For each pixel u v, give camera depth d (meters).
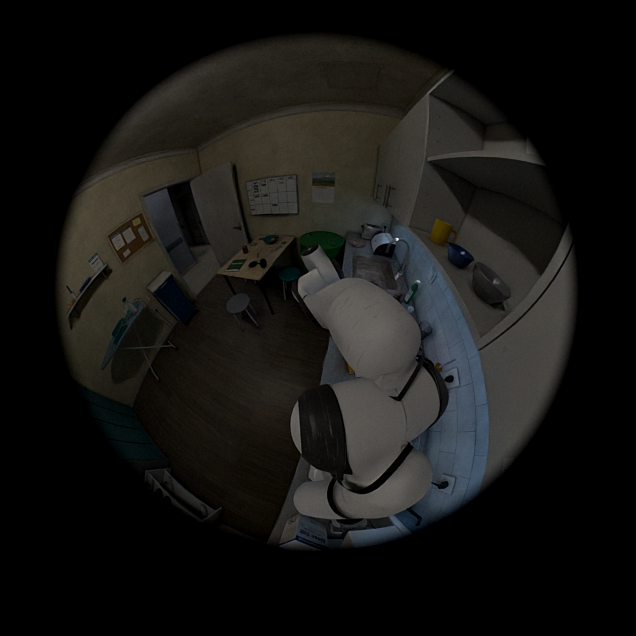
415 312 0.856
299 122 0.878
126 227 0.571
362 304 0.149
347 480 0.062
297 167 1.349
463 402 0.236
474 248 0.336
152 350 1.129
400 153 0.488
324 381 0.578
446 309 0.533
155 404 0.667
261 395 1.157
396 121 0.634
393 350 0.106
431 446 0.234
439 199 0.377
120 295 0.648
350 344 0.133
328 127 0.898
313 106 0.678
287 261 2.548
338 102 0.589
